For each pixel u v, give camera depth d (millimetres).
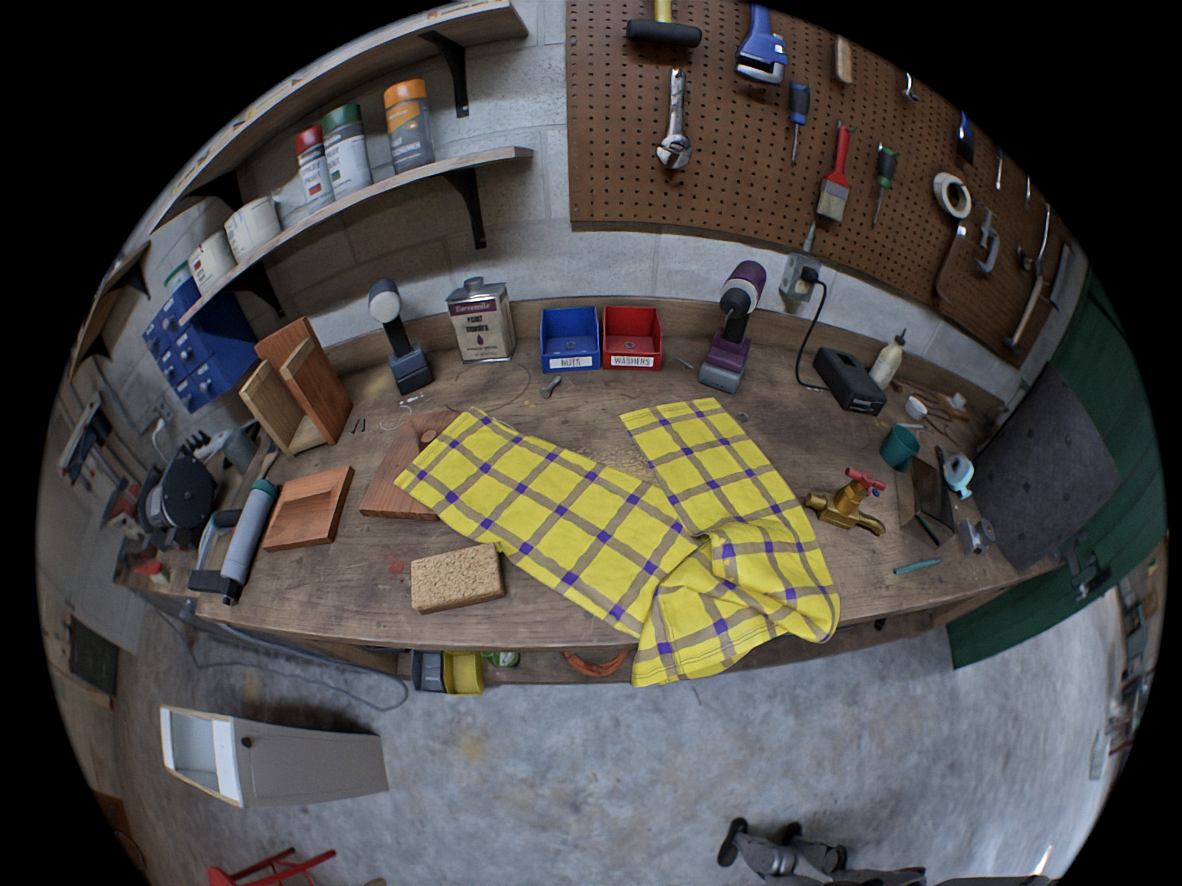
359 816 891
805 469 503
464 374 615
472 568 390
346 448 532
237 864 523
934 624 1059
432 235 439
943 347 571
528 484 478
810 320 611
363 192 220
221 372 403
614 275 569
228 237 169
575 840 929
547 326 636
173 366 297
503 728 1117
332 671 1170
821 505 439
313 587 404
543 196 406
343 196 234
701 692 1180
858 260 434
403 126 169
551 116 253
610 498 467
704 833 930
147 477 352
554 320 625
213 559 421
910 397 601
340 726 1064
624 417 542
